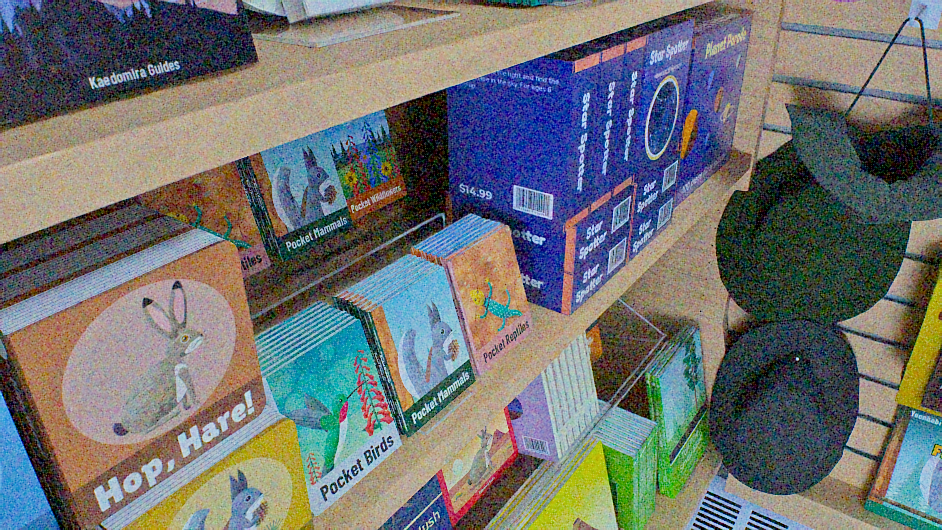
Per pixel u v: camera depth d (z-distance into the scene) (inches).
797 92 40.20
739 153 41.30
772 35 37.95
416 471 19.04
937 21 34.63
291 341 17.50
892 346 42.56
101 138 9.49
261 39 15.69
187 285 12.23
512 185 23.94
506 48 16.96
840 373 43.59
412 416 19.82
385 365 19.05
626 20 22.04
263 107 11.57
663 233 31.68
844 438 45.45
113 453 11.88
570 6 19.95
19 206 8.80
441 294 20.76
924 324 36.11
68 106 10.40
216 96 11.34
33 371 10.32
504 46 16.86
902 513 44.37
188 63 11.91
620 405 53.69
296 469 15.22
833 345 43.19
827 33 38.46
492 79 22.71
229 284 13.00
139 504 12.42
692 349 45.96
